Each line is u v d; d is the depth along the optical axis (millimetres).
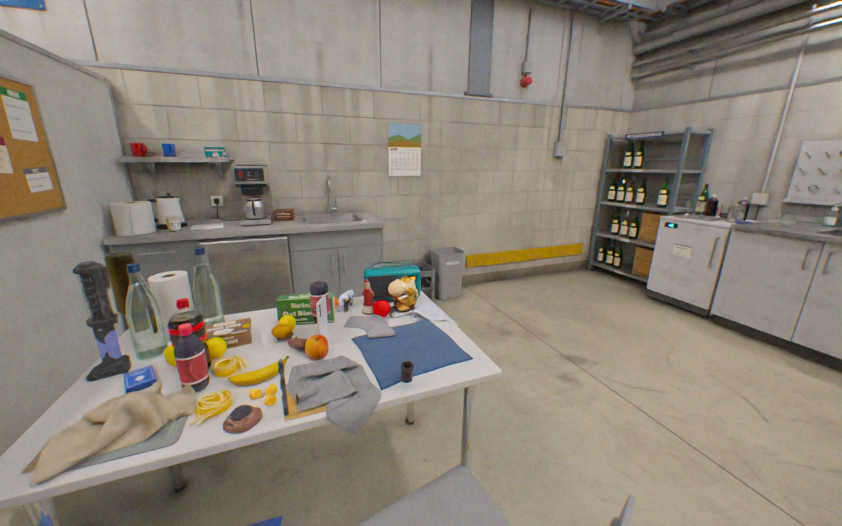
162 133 2392
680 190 3519
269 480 1404
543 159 3657
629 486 1385
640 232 3660
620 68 3730
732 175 3091
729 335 2628
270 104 2590
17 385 1315
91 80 2003
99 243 1937
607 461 1502
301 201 2850
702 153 3256
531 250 3892
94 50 2160
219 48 2389
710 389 1990
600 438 1628
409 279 1334
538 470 1456
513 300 3288
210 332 1090
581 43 3466
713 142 3208
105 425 704
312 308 1152
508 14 3104
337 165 2884
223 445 723
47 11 2040
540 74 3382
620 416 1772
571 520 1251
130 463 671
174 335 886
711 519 1257
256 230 2210
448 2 2883
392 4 2727
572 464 1486
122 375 949
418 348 1090
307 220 2787
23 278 1389
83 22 2108
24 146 1431
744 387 2010
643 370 2172
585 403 1868
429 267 3219
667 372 2152
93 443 704
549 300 3293
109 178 2103
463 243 3551
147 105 2326
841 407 1847
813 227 2460
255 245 2231
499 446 1579
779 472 1452
